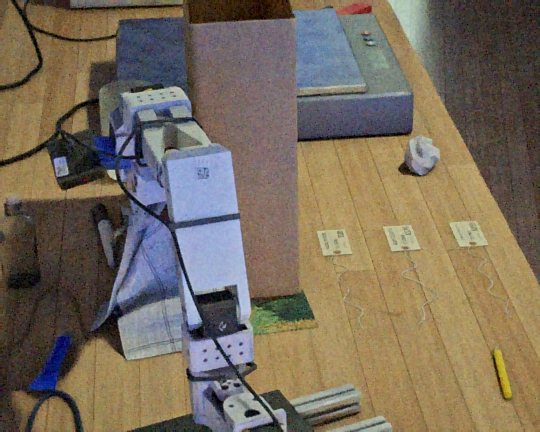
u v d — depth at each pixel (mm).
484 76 4538
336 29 1994
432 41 4841
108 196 1697
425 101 1939
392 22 2234
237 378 1134
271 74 1363
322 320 1429
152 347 1379
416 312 1438
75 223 1635
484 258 1534
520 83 4476
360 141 1824
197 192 1123
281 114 1382
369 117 1819
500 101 4348
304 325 1418
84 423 1279
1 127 1894
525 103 4328
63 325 1432
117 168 1157
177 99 1232
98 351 1387
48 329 1426
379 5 2310
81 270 1535
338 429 1226
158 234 1388
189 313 1133
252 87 1367
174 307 1394
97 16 2296
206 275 1133
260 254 1448
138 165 1302
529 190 3788
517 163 3942
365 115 1818
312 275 1512
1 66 2101
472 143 4071
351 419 1274
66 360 1374
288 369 1350
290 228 1436
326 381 1330
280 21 1340
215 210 1129
